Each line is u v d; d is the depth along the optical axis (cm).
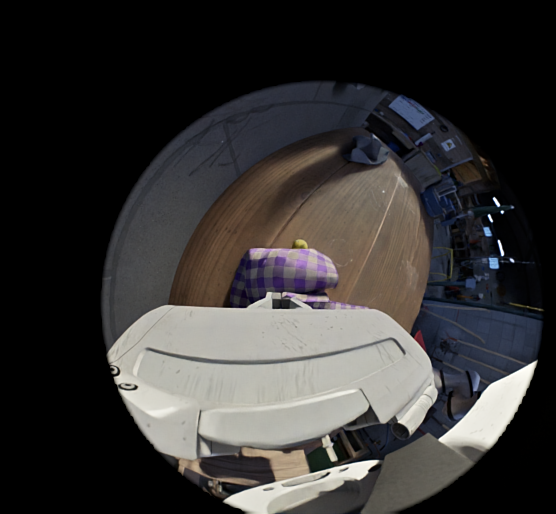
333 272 12.3
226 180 9.1
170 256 7.5
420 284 31.6
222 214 11.4
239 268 14.3
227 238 12.8
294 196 15.1
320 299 11.6
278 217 15.0
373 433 106.1
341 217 18.7
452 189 63.5
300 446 25.9
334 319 6.8
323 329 5.7
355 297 22.2
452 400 17.8
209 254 12.1
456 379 21.8
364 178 18.9
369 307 23.9
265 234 14.9
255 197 12.8
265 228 14.7
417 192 28.4
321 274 11.7
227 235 12.7
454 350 84.5
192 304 11.9
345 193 18.0
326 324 6.2
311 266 11.6
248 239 14.1
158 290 6.8
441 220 31.8
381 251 23.1
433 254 198.5
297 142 11.2
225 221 12.0
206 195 7.9
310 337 5.0
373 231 21.6
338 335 5.6
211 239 11.7
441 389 25.1
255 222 13.9
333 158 15.2
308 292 14.4
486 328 50.3
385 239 23.2
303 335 5.0
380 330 6.8
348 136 13.9
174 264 9.0
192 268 11.1
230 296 14.1
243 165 9.1
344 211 18.7
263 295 12.0
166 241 5.6
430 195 24.5
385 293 25.2
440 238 221.9
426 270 32.7
